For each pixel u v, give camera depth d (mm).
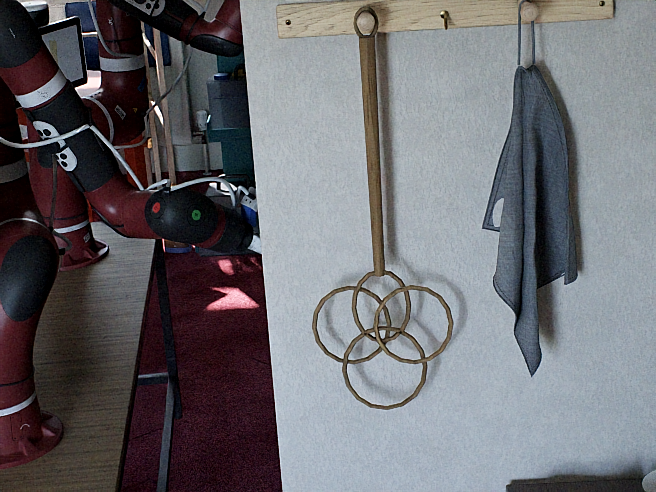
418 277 1983
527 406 2056
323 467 2102
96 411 2451
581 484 2065
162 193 2267
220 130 4840
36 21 3064
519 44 1807
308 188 1938
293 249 1972
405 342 2022
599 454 2083
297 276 1987
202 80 5595
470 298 1994
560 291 1986
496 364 2031
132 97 3147
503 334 2013
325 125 1903
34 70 2175
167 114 4774
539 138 1872
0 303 2215
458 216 1948
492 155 1914
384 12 1826
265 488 3262
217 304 4352
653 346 2015
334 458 2096
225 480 3310
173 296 4439
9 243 2247
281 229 1961
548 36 1851
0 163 2354
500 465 2094
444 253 1969
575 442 2076
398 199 1941
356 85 1882
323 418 2071
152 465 3403
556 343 2017
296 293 1997
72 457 2296
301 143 1914
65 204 3108
